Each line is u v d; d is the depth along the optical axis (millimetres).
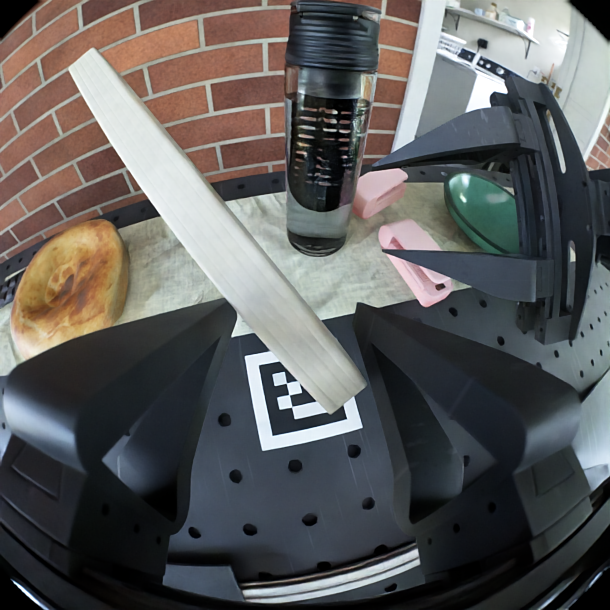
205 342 69
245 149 487
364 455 212
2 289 275
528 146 86
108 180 435
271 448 214
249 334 265
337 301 285
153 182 64
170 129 398
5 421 178
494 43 1209
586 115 413
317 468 206
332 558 162
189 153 458
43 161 315
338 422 226
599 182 64
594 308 297
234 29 264
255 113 423
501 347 263
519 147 88
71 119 282
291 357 74
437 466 56
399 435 63
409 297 291
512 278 100
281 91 393
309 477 202
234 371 247
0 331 241
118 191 468
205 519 176
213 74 331
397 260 300
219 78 341
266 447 214
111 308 244
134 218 348
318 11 91
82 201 445
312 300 285
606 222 68
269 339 73
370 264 311
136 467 51
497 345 264
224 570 134
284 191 373
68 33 124
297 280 297
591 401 194
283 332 73
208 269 69
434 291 271
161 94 331
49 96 212
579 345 262
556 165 90
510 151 97
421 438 62
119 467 50
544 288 101
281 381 244
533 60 943
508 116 78
